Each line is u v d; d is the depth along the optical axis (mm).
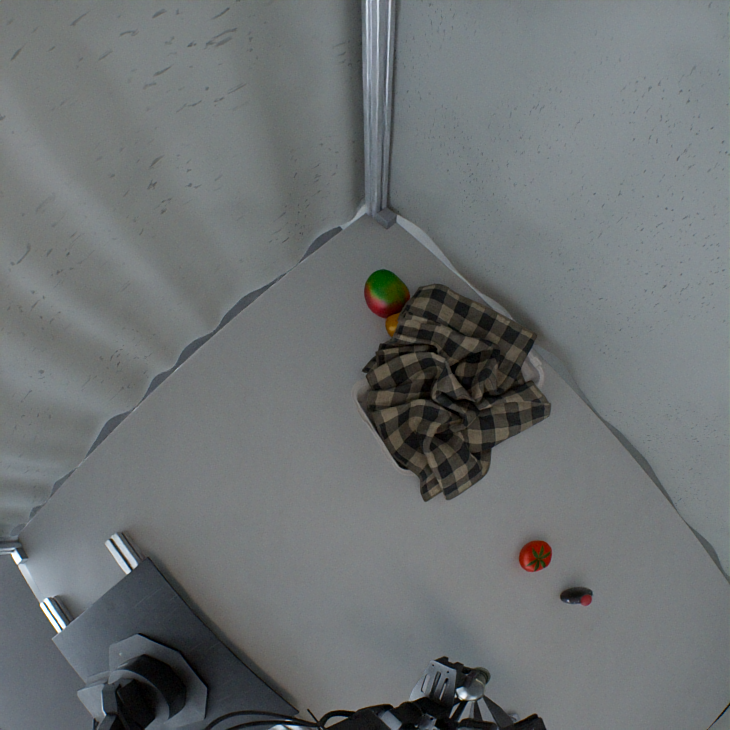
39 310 397
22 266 329
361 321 751
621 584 594
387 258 788
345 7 367
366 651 579
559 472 666
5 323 349
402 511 655
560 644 566
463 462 631
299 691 552
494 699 537
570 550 623
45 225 328
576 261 506
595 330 575
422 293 708
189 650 533
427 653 576
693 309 377
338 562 630
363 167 709
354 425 698
